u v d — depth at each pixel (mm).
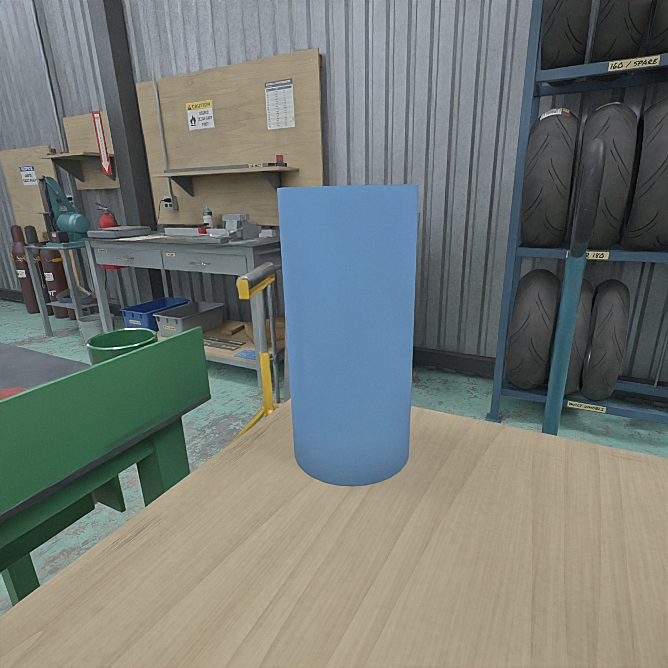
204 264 2531
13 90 4094
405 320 379
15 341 3749
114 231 2905
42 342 3704
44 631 278
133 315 3181
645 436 2093
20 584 1030
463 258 2632
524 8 2131
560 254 1921
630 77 1875
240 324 3242
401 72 2477
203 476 428
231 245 2396
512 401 2470
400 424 409
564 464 432
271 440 487
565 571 312
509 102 2277
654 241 1725
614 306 1865
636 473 416
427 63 2401
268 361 1741
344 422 386
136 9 3183
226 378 2880
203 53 3034
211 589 305
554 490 395
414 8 2370
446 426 507
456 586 302
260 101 2865
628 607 284
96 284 3118
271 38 2773
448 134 2461
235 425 2289
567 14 1586
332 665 254
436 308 2801
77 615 288
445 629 273
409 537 346
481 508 375
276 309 3421
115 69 3239
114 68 3235
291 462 446
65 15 3517
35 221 4441
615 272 2304
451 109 2424
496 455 449
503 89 2291
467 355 2763
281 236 375
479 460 442
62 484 431
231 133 3042
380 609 287
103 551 340
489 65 2269
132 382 488
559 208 1789
